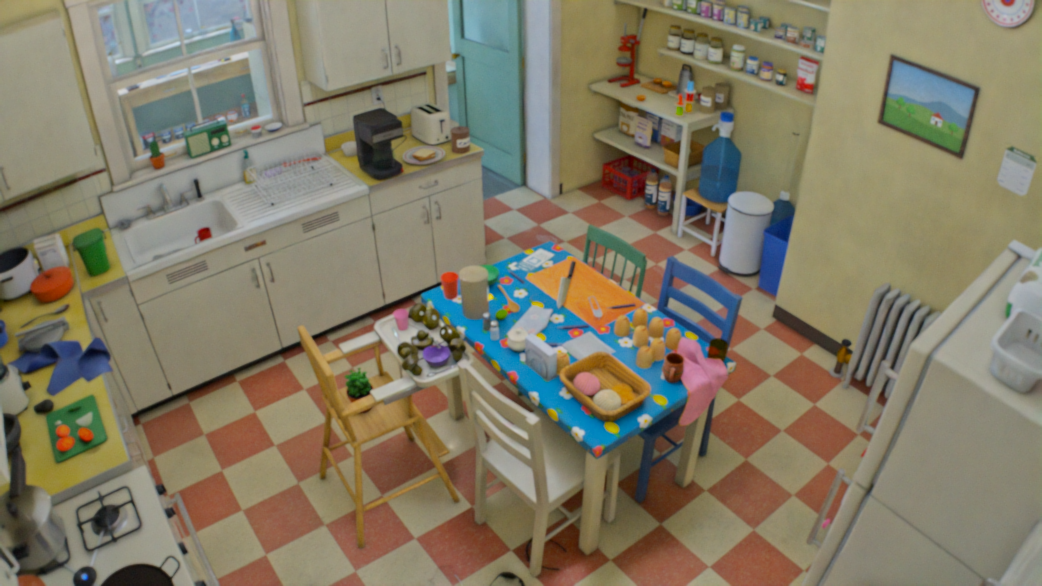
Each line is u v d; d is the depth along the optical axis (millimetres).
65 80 2766
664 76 5231
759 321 4229
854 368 3610
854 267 3615
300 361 4021
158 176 3579
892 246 3361
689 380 2698
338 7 3446
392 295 4277
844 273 3687
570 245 4979
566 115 5236
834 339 3910
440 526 3084
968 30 2563
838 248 3662
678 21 4887
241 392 3810
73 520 2024
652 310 3070
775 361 3924
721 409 3631
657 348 2769
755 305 4363
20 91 2648
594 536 2883
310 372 3942
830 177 3533
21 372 2565
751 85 4598
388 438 3526
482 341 2925
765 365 3900
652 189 5290
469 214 4340
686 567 2866
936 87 2812
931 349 1420
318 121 4050
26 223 3214
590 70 5157
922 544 1569
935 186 3023
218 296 3546
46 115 2782
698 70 4932
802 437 3440
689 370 2731
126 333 3298
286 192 3722
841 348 3726
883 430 1578
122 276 3135
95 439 2256
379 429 2816
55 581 1826
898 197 3226
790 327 4163
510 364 2804
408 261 4227
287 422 3621
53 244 3098
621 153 5812
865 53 3061
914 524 1575
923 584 1599
